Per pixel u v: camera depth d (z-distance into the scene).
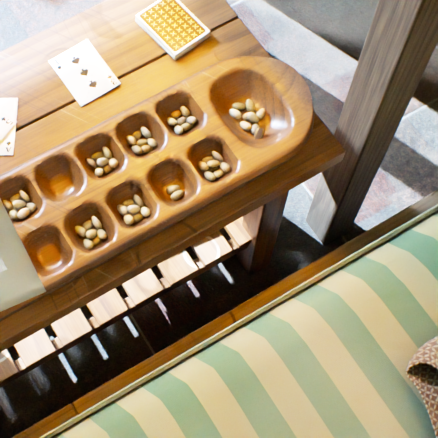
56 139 1.046
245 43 1.093
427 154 1.490
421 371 0.881
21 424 1.324
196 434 0.883
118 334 1.378
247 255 1.353
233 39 1.097
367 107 1.045
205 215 0.995
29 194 0.989
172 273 1.267
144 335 1.376
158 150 0.988
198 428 0.885
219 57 1.086
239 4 1.641
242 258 1.390
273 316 0.945
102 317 1.244
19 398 1.341
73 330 1.237
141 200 0.975
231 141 0.989
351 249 1.056
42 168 0.992
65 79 1.080
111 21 1.116
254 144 0.997
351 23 1.612
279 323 0.934
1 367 1.219
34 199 0.983
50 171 0.999
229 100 1.034
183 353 0.935
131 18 1.117
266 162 0.975
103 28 1.112
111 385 0.998
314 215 1.392
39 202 0.974
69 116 1.059
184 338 1.018
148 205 0.974
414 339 0.915
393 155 1.492
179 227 0.990
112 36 1.106
